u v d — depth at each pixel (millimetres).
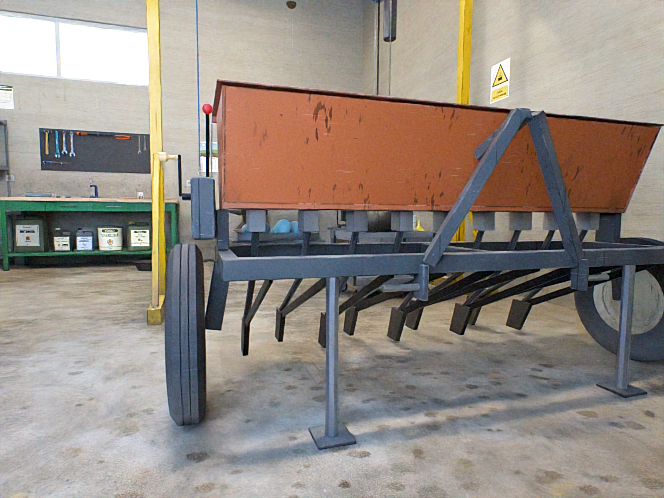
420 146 1463
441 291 1720
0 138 5356
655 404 1489
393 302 3222
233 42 6114
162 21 5809
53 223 5612
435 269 1283
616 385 1608
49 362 1876
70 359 1916
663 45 2407
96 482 1037
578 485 1036
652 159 2477
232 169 1315
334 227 6276
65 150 5549
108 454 1159
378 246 1766
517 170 1625
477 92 4003
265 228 1447
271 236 1554
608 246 1927
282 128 1302
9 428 1297
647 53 2493
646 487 1030
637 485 1038
